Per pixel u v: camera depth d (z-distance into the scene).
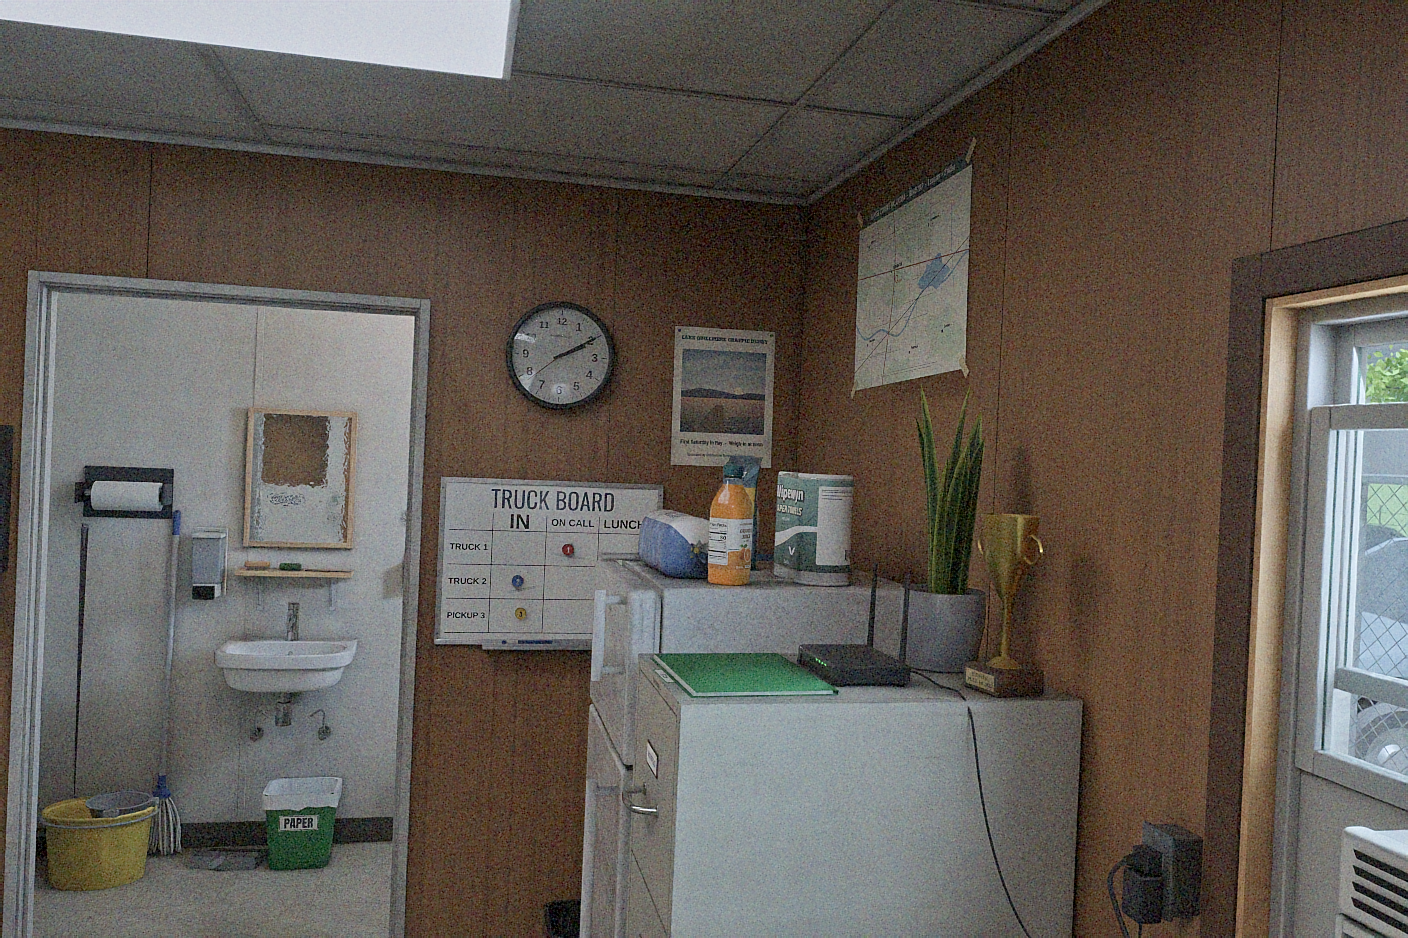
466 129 2.650
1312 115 1.279
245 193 2.839
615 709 2.129
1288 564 1.332
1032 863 1.655
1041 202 1.880
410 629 2.940
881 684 1.702
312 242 2.878
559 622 3.030
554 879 3.052
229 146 2.816
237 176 2.834
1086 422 1.716
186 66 2.278
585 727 3.064
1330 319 1.283
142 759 4.279
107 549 4.238
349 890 3.984
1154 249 1.563
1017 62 1.974
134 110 2.610
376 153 2.908
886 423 2.525
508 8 1.870
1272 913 1.334
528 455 3.015
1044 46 1.892
